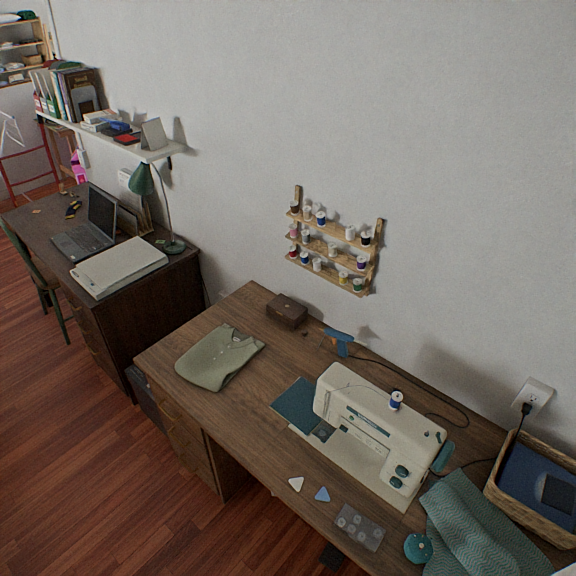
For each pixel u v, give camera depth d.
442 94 0.836
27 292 2.645
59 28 1.806
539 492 0.932
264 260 1.579
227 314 1.521
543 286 0.888
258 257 1.596
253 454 1.076
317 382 1.017
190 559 1.444
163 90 1.485
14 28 4.465
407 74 0.864
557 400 0.997
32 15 4.301
